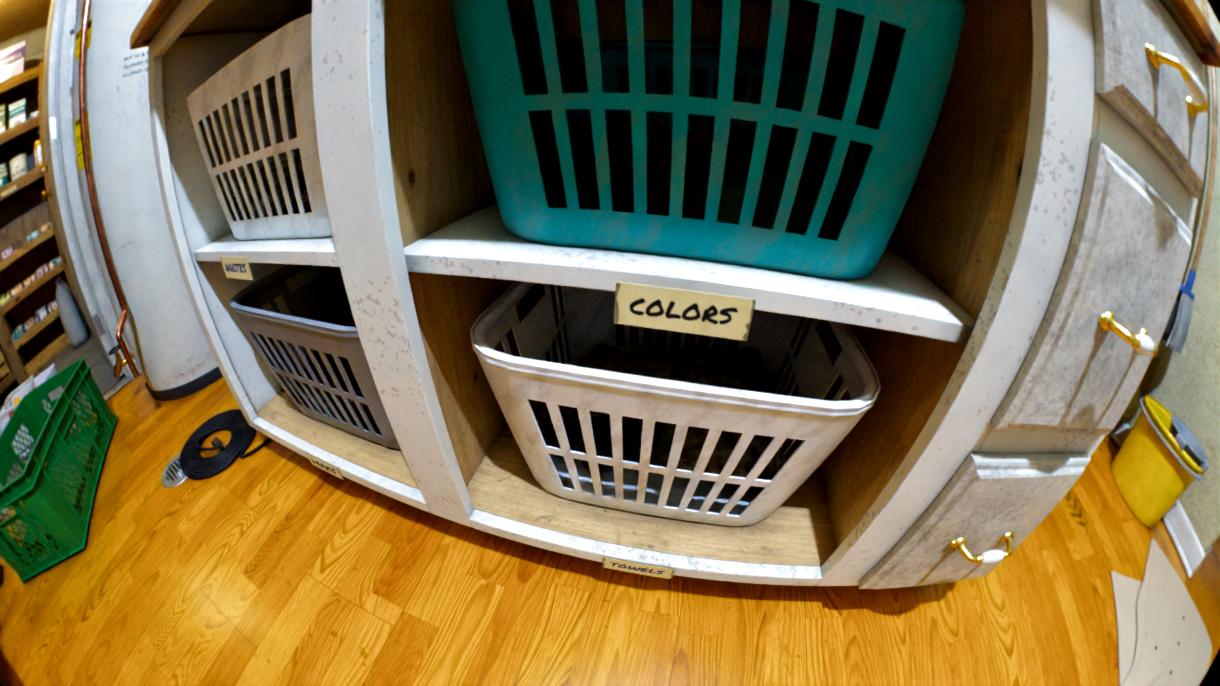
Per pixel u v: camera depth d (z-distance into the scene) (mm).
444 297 415
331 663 333
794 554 417
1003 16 125
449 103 347
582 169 380
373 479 505
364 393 469
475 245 329
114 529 325
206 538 429
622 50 526
